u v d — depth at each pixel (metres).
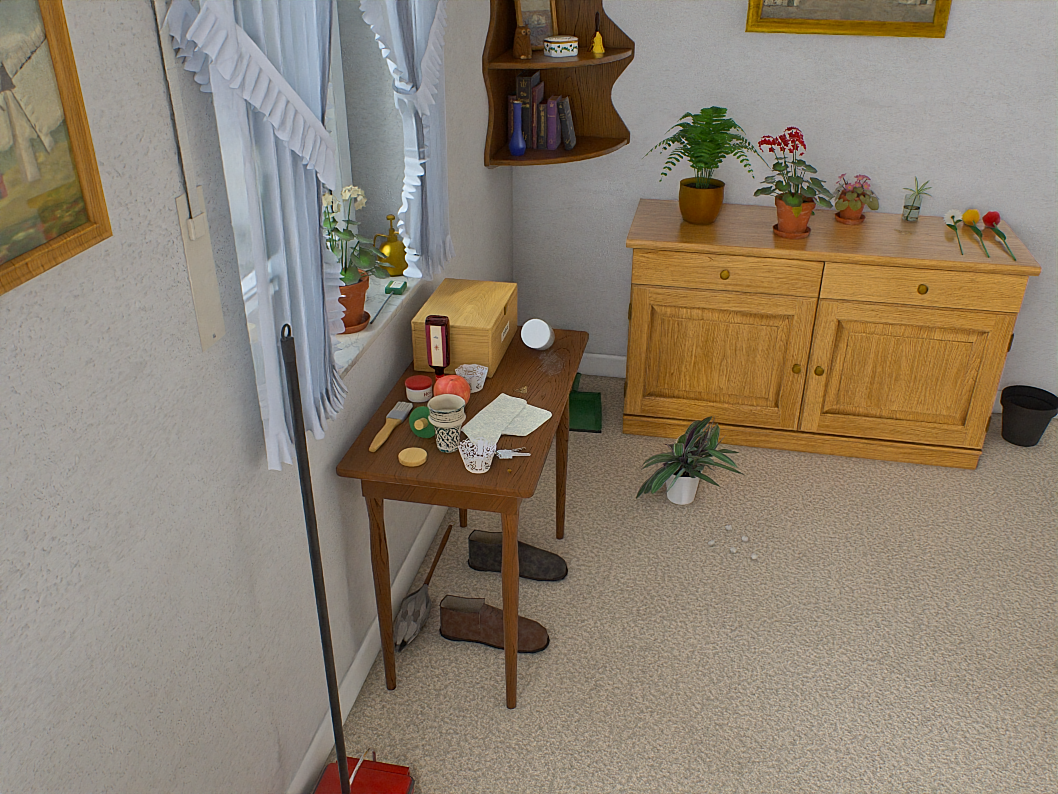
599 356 3.742
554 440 3.327
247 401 1.588
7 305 1.019
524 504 2.977
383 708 2.227
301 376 1.660
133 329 1.250
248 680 1.696
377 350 2.205
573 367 2.357
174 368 1.357
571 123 3.182
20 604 1.085
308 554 1.914
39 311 1.069
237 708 1.664
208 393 1.458
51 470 1.116
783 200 2.893
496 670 2.339
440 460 1.966
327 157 1.572
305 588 1.916
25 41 0.987
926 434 3.124
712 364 3.159
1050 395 3.311
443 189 2.462
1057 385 3.443
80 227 1.096
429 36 2.168
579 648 2.409
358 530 2.196
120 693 1.302
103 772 1.280
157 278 1.293
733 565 2.711
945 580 2.656
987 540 2.823
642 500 3.000
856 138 3.182
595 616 2.516
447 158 2.621
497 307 2.350
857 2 2.964
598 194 3.447
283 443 1.606
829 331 3.024
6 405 1.032
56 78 1.037
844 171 3.240
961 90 3.051
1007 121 3.067
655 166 3.359
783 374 3.131
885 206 3.267
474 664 2.356
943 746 2.137
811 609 2.545
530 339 2.315
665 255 3.013
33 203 1.022
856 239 3.003
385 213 2.501
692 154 3.030
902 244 2.962
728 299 3.040
